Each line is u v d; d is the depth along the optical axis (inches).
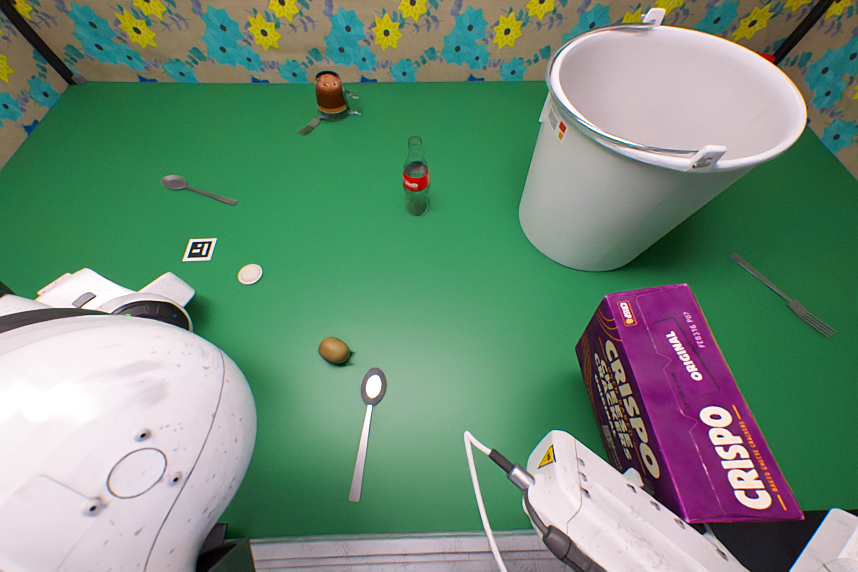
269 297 23.87
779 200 28.44
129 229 26.68
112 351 4.18
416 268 25.09
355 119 33.35
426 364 21.65
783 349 22.29
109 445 3.73
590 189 18.40
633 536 6.79
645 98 23.19
